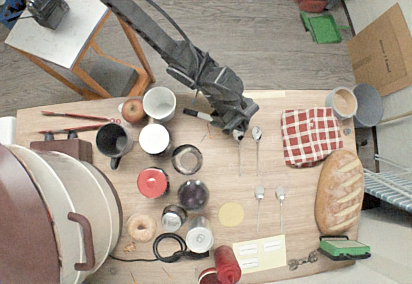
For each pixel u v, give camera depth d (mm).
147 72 1436
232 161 715
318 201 664
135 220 669
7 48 1669
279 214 698
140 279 674
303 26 1687
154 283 673
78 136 720
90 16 730
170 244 688
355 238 688
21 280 277
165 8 1694
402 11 1057
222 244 688
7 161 311
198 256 647
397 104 1297
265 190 706
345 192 615
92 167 636
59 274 301
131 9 425
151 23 463
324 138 693
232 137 722
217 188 706
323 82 1637
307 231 692
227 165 714
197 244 542
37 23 731
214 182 708
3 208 289
